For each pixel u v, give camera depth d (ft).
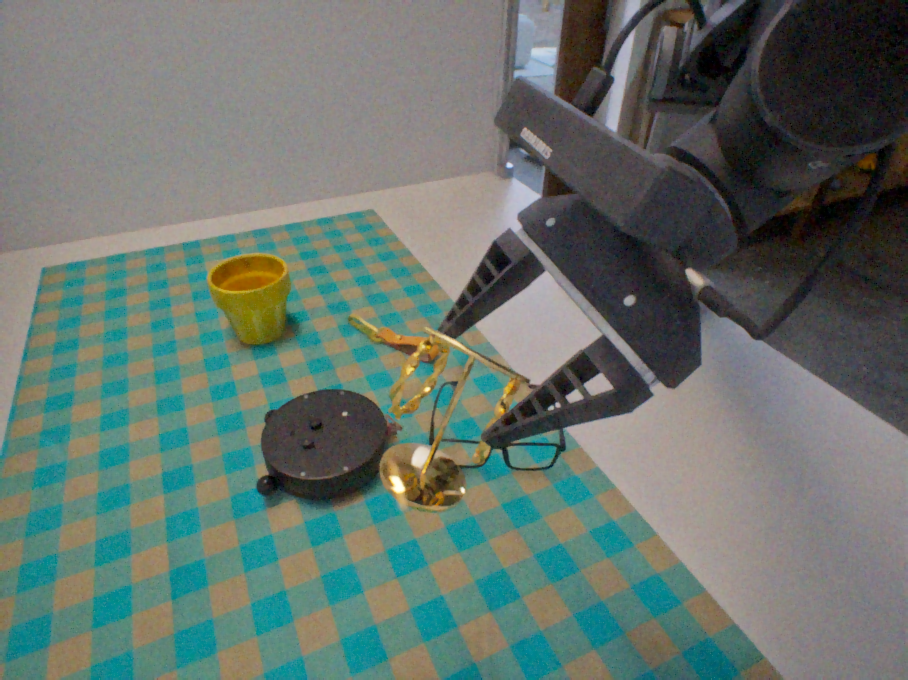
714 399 2.240
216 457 1.991
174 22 2.964
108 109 3.055
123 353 2.468
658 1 0.779
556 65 7.727
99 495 1.859
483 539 1.728
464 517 1.792
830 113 0.624
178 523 1.773
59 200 3.196
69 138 3.054
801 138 0.631
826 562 1.671
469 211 3.686
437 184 4.062
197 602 1.568
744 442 2.056
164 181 3.370
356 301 2.807
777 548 1.709
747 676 1.415
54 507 1.821
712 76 0.874
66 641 1.483
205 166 3.419
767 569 1.653
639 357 0.817
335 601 1.570
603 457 1.998
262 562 1.665
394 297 2.837
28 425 2.116
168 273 3.027
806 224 8.298
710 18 0.840
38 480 1.908
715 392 2.273
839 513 1.810
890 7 0.608
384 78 3.572
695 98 1.699
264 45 3.195
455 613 1.543
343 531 1.750
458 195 3.900
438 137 3.948
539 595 1.585
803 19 0.627
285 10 3.143
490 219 3.587
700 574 1.640
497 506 1.825
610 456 2.001
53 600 1.572
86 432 2.087
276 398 2.237
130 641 1.483
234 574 1.635
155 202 3.414
